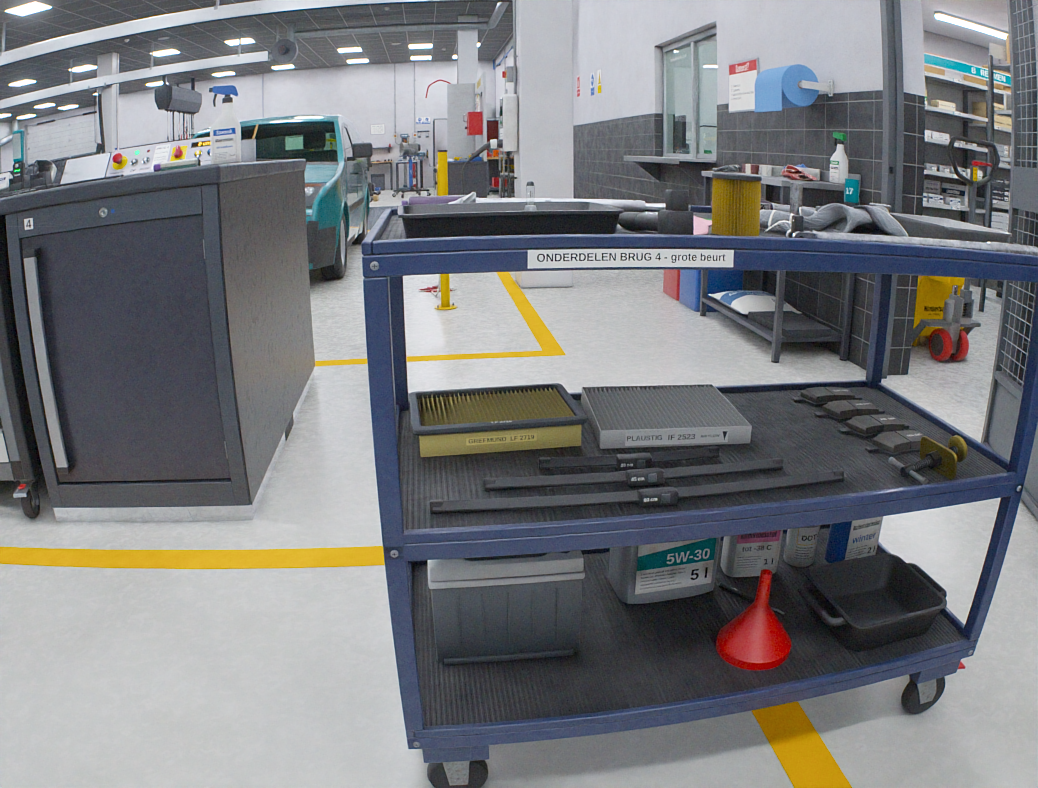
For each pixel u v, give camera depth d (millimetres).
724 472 1084
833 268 875
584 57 9357
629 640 1249
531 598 1173
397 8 12547
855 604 1299
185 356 1916
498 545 933
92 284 1813
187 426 1977
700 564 1343
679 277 5041
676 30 5802
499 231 870
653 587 1338
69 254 1775
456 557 931
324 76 20470
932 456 1061
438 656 1188
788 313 3992
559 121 5148
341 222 6055
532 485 1052
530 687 1134
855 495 988
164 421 1963
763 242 854
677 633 1263
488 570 1145
